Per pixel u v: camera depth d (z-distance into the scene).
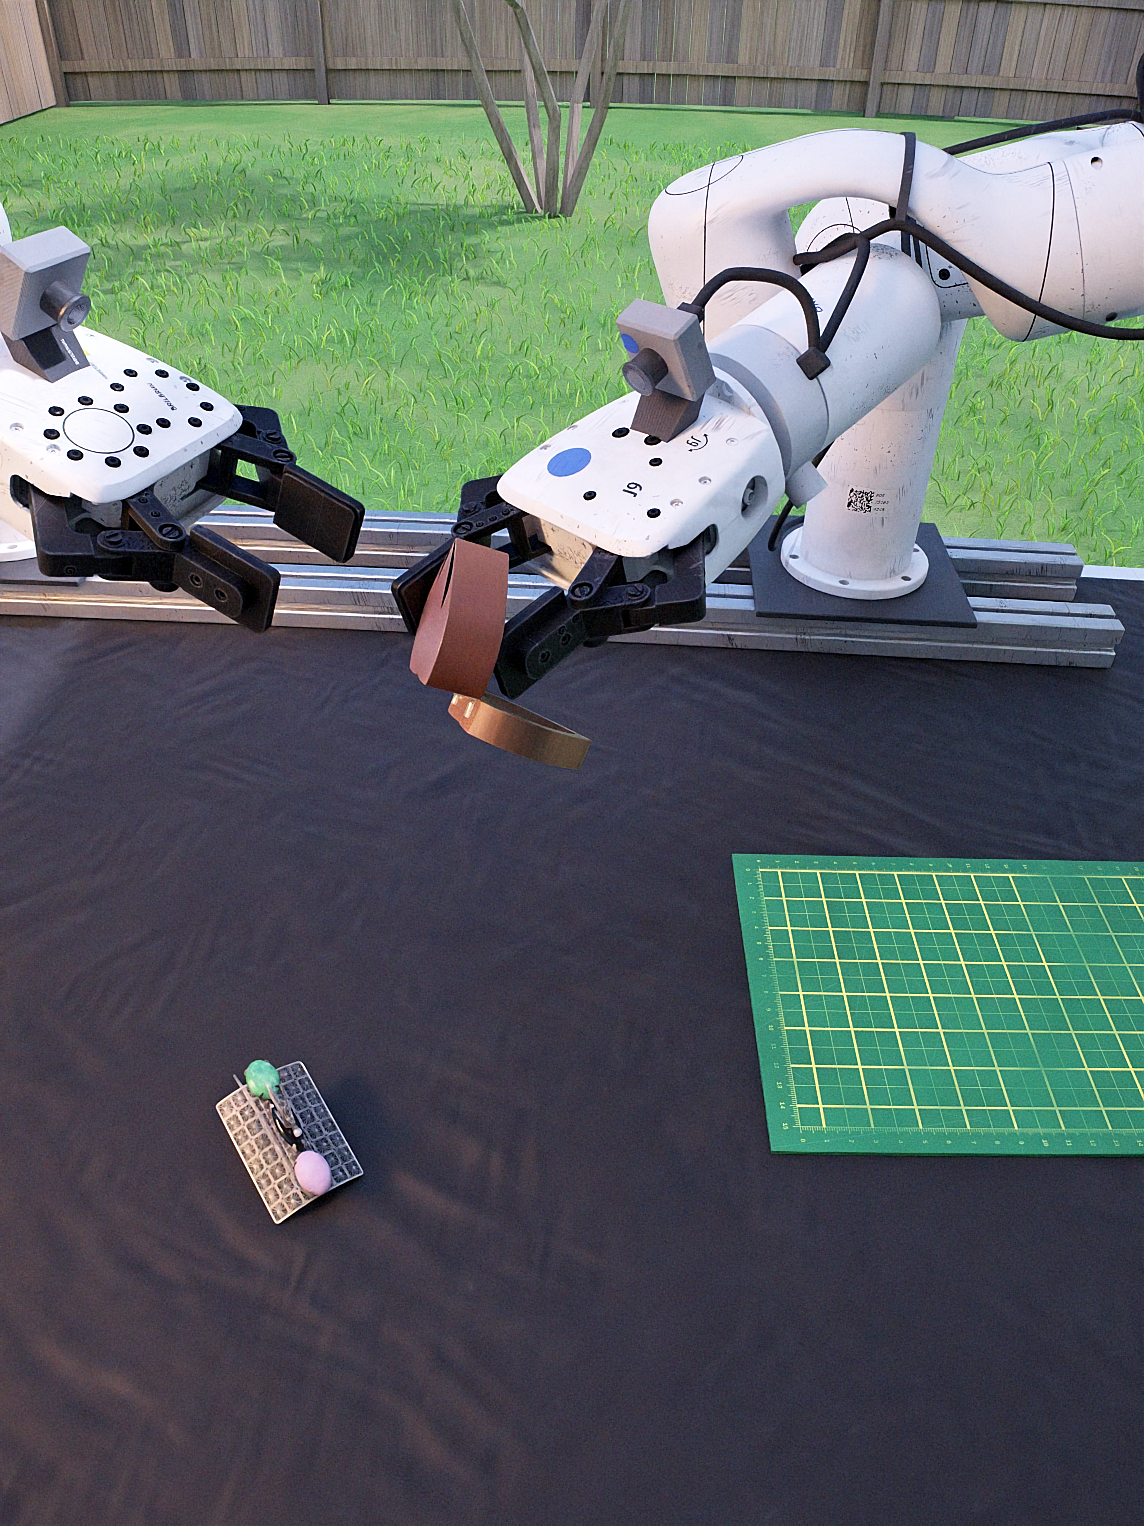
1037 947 0.659
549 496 0.476
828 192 0.519
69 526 0.440
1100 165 0.510
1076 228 0.507
